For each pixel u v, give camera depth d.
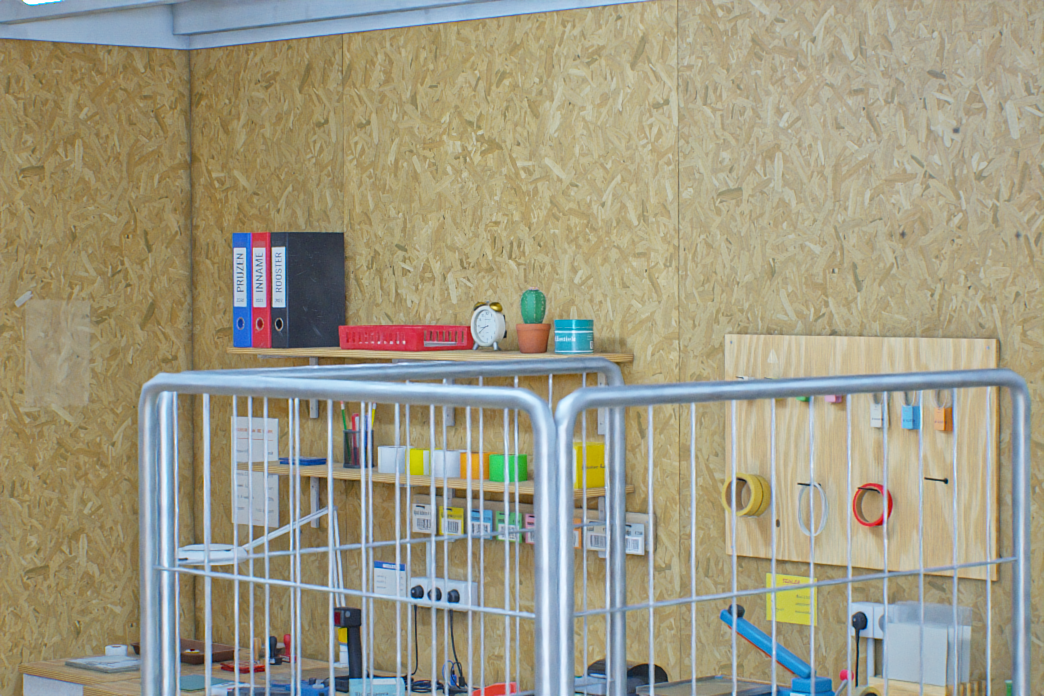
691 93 6.207
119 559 7.489
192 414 7.649
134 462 7.517
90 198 7.401
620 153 6.380
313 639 7.276
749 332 6.095
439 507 6.847
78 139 7.371
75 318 7.375
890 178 5.787
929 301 5.719
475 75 6.745
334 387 2.901
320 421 7.231
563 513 2.685
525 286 6.631
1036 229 5.513
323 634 7.244
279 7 7.216
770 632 6.072
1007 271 5.568
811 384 2.934
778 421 6.022
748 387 2.865
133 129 7.494
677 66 6.238
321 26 7.176
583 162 6.472
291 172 7.295
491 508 6.724
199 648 7.373
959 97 5.647
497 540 6.729
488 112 6.714
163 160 7.565
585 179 6.468
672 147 6.256
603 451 6.310
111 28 7.431
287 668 7.076
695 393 2.808
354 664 6.702
